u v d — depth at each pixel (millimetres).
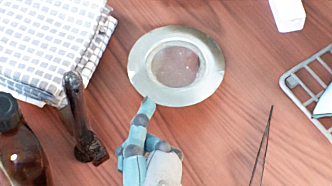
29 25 933
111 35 1005
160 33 963
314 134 932
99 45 972
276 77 973
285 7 993
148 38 959
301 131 934
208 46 953
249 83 968
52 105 947
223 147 924
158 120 942
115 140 929
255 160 915
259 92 962
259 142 927
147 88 923
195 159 916
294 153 919
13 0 949
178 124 939
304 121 941
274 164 912
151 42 955
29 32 927
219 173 907
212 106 952
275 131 934
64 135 932
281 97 958
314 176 904
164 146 711
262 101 955
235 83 968
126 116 945
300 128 936
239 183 900
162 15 1021
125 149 711
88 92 962
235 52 992
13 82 922
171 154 712
